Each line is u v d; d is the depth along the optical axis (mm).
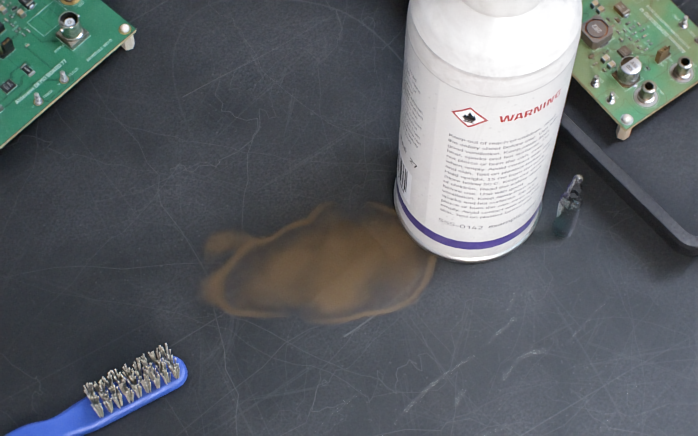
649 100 722
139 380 659
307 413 673
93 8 750
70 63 736
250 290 699
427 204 672
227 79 748
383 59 754
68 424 664
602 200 720
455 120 602
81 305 695
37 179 724
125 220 714
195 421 672
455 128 607
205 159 729
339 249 708
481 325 692
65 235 711
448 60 573
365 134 735
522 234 701
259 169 726
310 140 733
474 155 620
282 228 713
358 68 751
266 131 735
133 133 735
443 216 672
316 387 679
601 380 681
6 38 732
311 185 723
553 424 672
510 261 706
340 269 703
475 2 559
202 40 758
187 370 682
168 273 703
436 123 612
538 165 646
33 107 725
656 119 736
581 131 707
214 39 758
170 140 733
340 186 723
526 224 694
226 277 702
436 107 602
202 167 727
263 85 747
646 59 733
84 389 678
